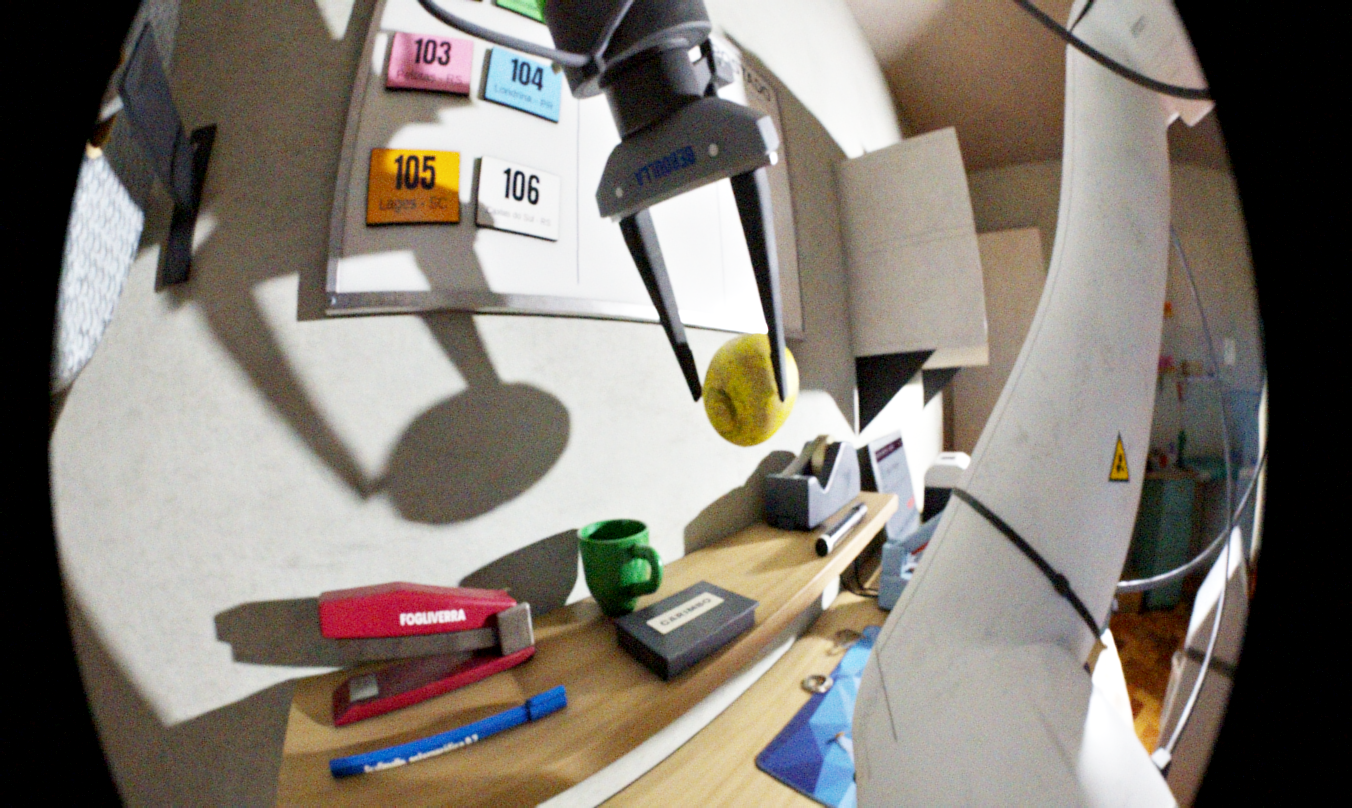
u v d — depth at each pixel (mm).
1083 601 86
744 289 497
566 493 340
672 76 192
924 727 104
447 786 135
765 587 334
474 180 267
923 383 1379
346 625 164
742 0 563
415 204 232
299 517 189
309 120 173
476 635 228
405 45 208
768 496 493
